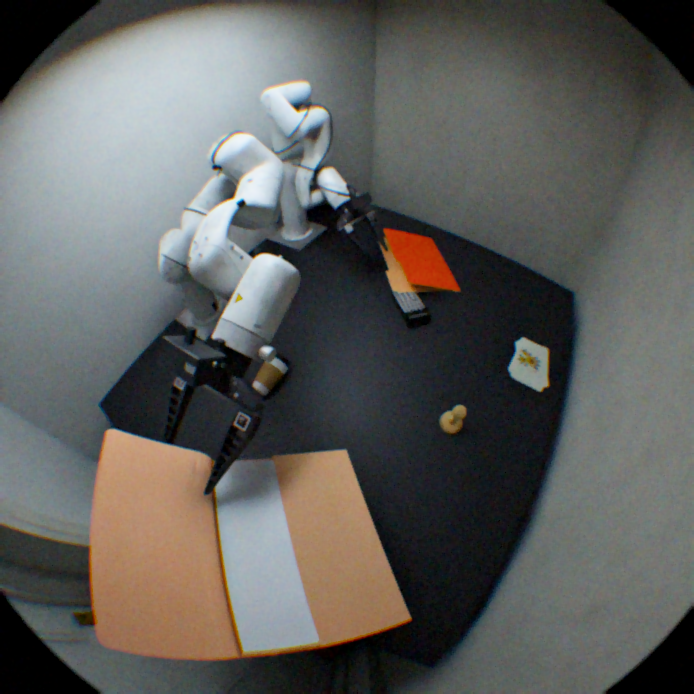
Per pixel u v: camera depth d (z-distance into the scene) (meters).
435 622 0.456
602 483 0.421
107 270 0.657
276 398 0.773
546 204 1.185
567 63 0.587
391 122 1.324
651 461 0.302
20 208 0.322
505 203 1.328
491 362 0.828
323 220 1.216
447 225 1.648
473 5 0.578
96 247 0.592
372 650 0.794
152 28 0.301
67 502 0.449
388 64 1.047
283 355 0.846
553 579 0.369
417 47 0.903
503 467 0.658
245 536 0.331
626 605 0.156
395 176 1.589
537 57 0.653
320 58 0.826
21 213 0.331
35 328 0.492
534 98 0.827
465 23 0.685
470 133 1.151
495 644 0.349
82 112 0.334
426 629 0.447
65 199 0.437
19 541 0.201
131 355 0.863
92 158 0.445
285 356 0.844
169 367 0.289
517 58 0.713
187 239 0.604
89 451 0.790
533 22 0.507
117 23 0.200
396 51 0.967
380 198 1.770
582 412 0.673
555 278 1.439
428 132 1.267
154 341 0.877
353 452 0.695
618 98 0.548
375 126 1.390
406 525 0.595
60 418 0.643
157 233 0.758
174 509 0.297
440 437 0.711
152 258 0.785
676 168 0.345
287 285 0.380
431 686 0.361
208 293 0.849
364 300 0.957
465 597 0.485
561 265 1.360
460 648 0.434
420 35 0.839
